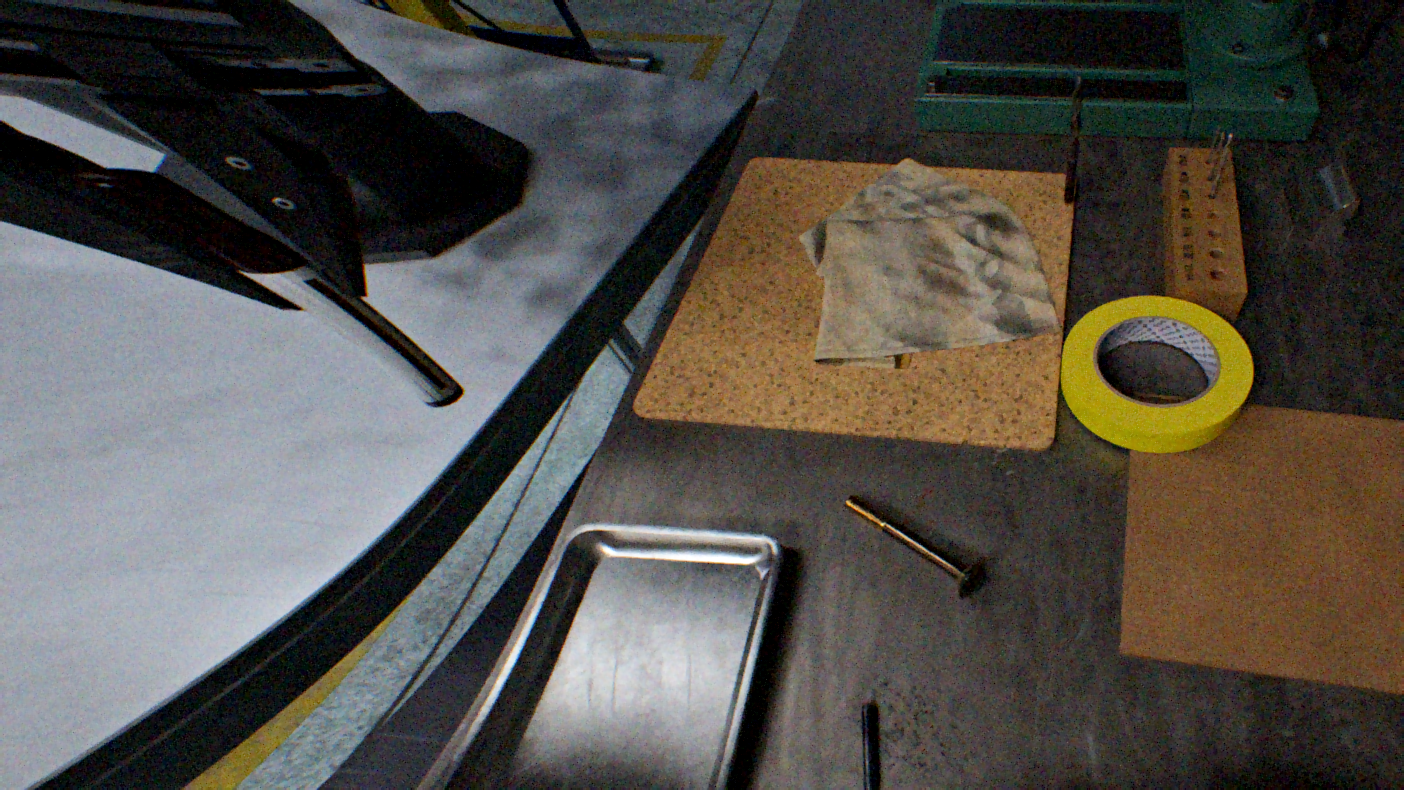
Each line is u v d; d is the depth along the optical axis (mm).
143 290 595
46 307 584
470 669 1025
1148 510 434
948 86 631
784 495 451
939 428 470
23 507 500
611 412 1565
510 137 700
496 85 763
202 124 339
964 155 635
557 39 1991
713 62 2331
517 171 673
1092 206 593
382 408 533
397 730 991
